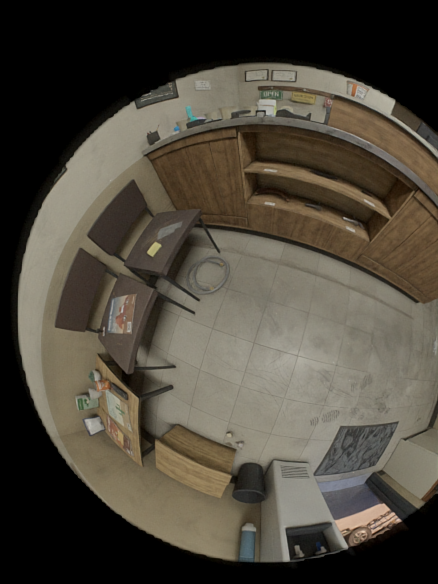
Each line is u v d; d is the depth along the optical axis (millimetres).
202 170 534
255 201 785
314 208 780
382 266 850
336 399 841
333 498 504
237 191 693
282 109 150
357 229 751
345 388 859
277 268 1060
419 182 169
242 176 575
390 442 675
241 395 854
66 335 233
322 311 988
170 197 755
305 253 1098
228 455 645
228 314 977
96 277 398
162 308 983
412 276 745
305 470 594
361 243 776
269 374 890
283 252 1095
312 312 985
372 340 938
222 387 864
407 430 681
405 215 398
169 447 475
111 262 526
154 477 302
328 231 813
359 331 955
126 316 494
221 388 862
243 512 275
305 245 1072
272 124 239
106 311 503
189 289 1019
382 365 889
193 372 881
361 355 913
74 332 302
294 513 196
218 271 1053
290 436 778
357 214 750
